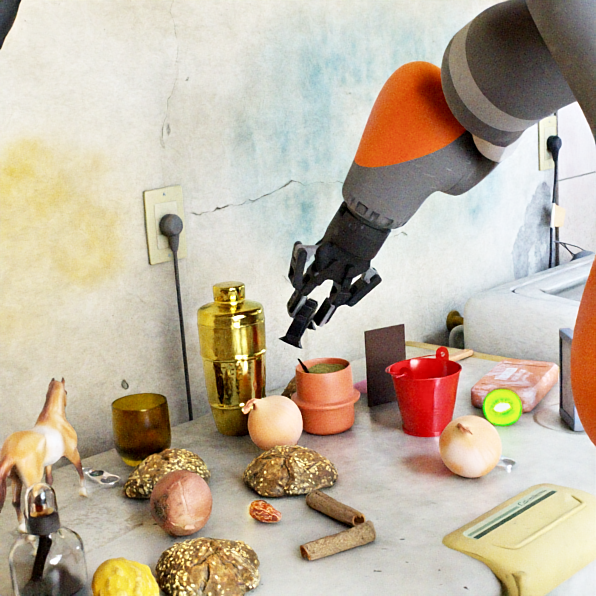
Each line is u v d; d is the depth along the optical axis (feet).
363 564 3.964
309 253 4.829
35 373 5.395
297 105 6.464
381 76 6.962
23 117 5.191
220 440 5.288
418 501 4.465
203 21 5.895
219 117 6.049
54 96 5.298
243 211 6.254
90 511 4.560
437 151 4.470
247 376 5.209
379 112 4.534
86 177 5.478
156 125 5.750
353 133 6.836
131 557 4.120
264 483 4.585
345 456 4.983
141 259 5.778
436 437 5.149
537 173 8.350
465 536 4.095
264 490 4.569
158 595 3.600
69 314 5.497
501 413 5.229
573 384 2.825
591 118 3.243
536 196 8.375
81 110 5.414
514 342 6.616
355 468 4.838
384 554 4.031
